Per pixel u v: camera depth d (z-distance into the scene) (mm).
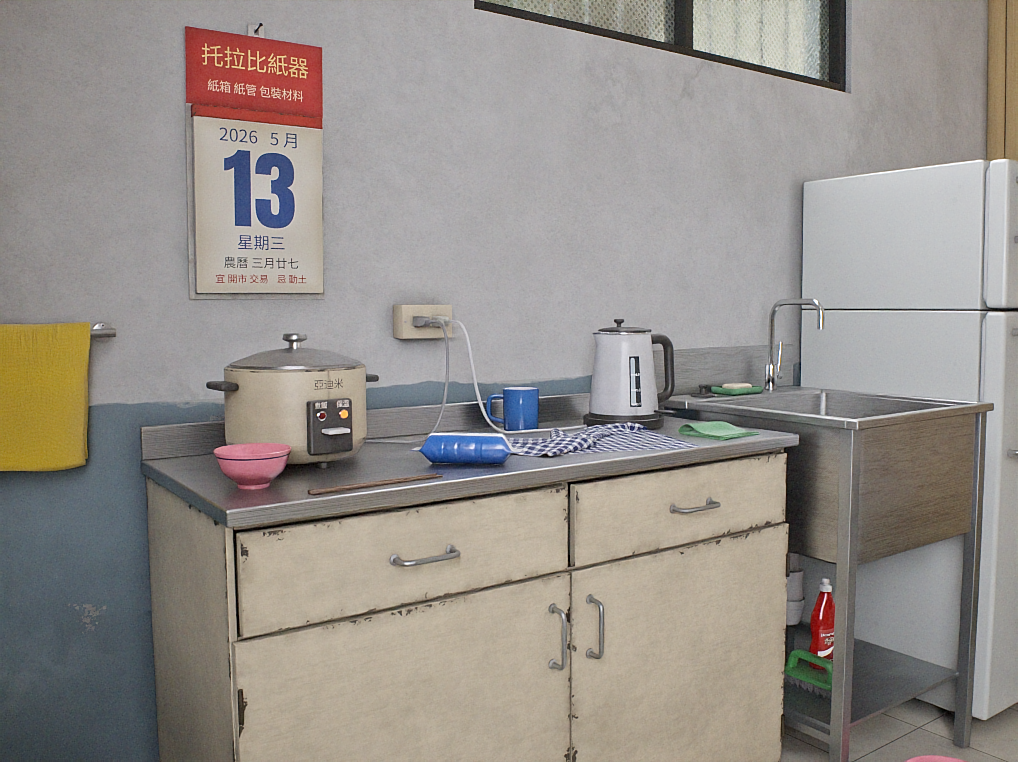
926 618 2350
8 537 1514
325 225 1814
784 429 1971
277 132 1723
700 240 2429
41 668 1554
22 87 1486
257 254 1717
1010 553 2238
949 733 2254
